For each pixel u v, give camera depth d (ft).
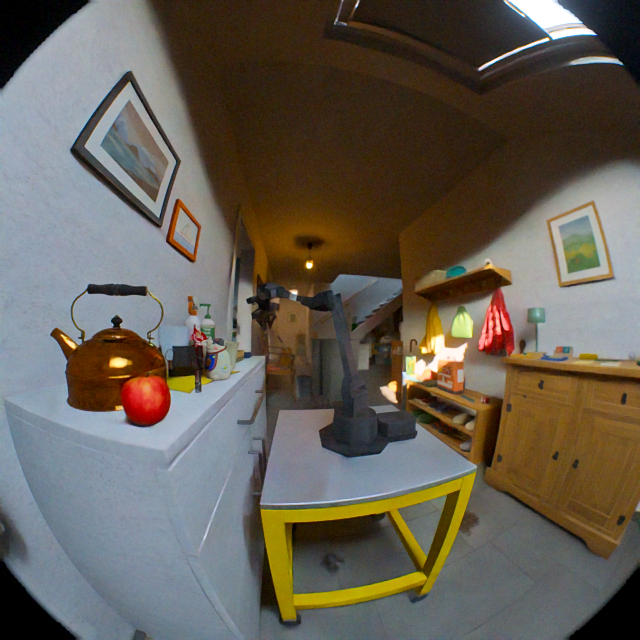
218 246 4.040
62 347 0.647
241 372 1.830
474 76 1.701
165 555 0.447
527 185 2.906
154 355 0.926
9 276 0.392
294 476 1.218
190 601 0.424
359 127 3.651
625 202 0.980
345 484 1.139
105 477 0.437
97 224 1.049
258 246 9.043
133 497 0.454
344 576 1.559
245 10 0.833
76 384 0.569
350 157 4.666
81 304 1.004
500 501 2.282
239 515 1.133
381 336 18.416
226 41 1.373
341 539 2.182
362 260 13.062
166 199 1.888
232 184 4.369
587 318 2.065
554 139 1.869
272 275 16.334
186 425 0.688
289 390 10.486
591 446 1.249
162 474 0.490
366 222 8.244
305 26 1.254
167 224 2.095
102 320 1.236
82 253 0.958
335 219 8.102
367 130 3.719
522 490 2.076
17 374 0.450
